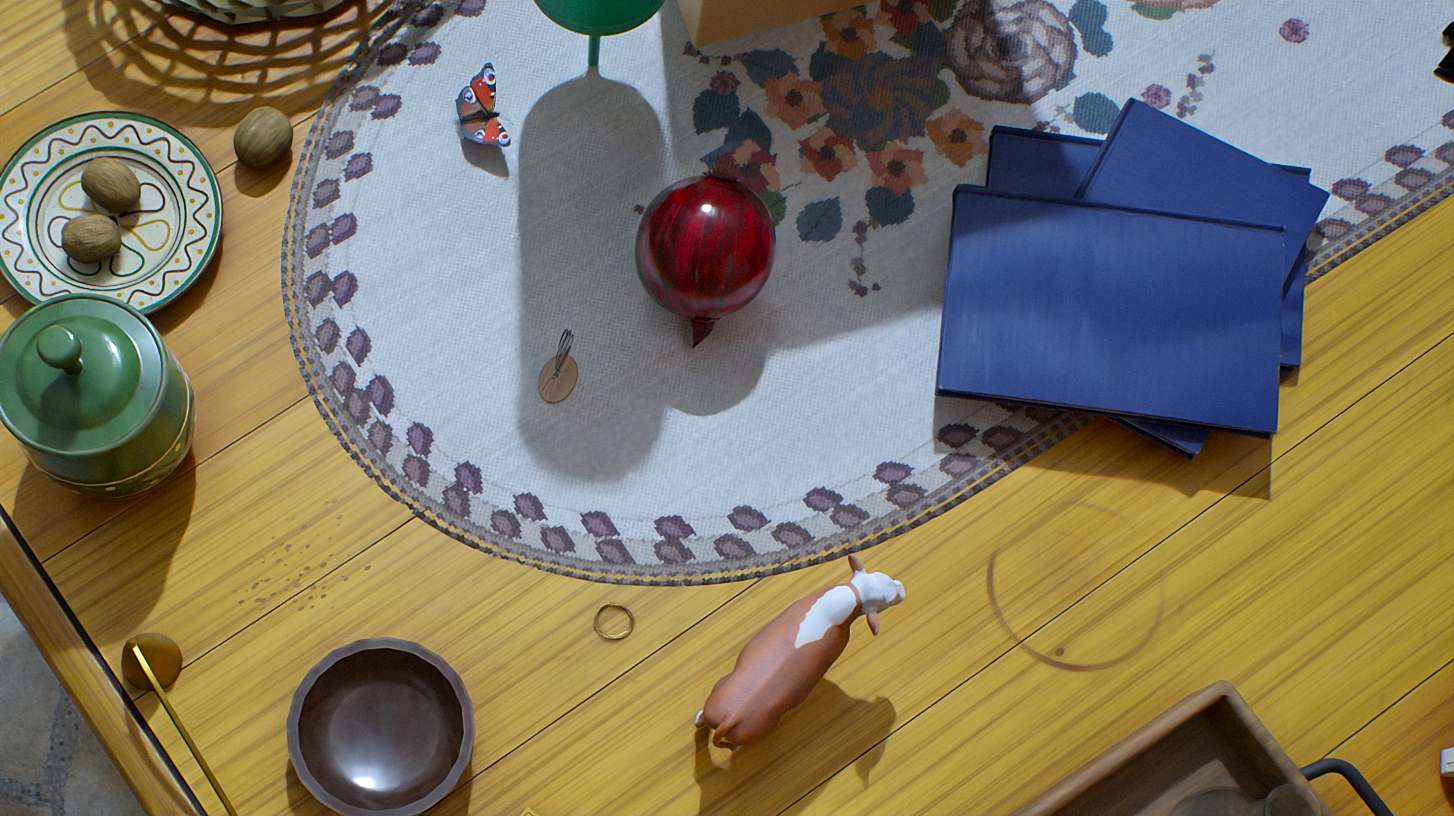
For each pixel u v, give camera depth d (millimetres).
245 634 815
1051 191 866
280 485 835
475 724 804
